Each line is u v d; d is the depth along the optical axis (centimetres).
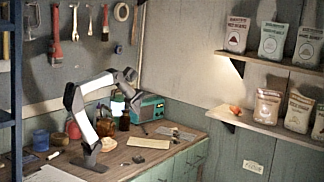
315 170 220.3
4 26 133.8
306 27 190.3
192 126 262.5
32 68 200.8
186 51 254.9
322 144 192.6
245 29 204.9
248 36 228.9
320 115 193.9
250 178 244.5
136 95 197.7
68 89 178.2
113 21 242.2
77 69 227.0
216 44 241.7
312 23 207.4
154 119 265.2
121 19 240.9
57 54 205.0
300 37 191.8
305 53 190.1
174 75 263.6
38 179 178.2
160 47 266.1
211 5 239.0
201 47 248.0
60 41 211.6
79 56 225.8
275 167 233.7
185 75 258.6
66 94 178.9
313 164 220.3
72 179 181.2
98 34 234.2
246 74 233.8
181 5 251.0
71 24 215.0
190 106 260.6
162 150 223.0
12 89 144.3
